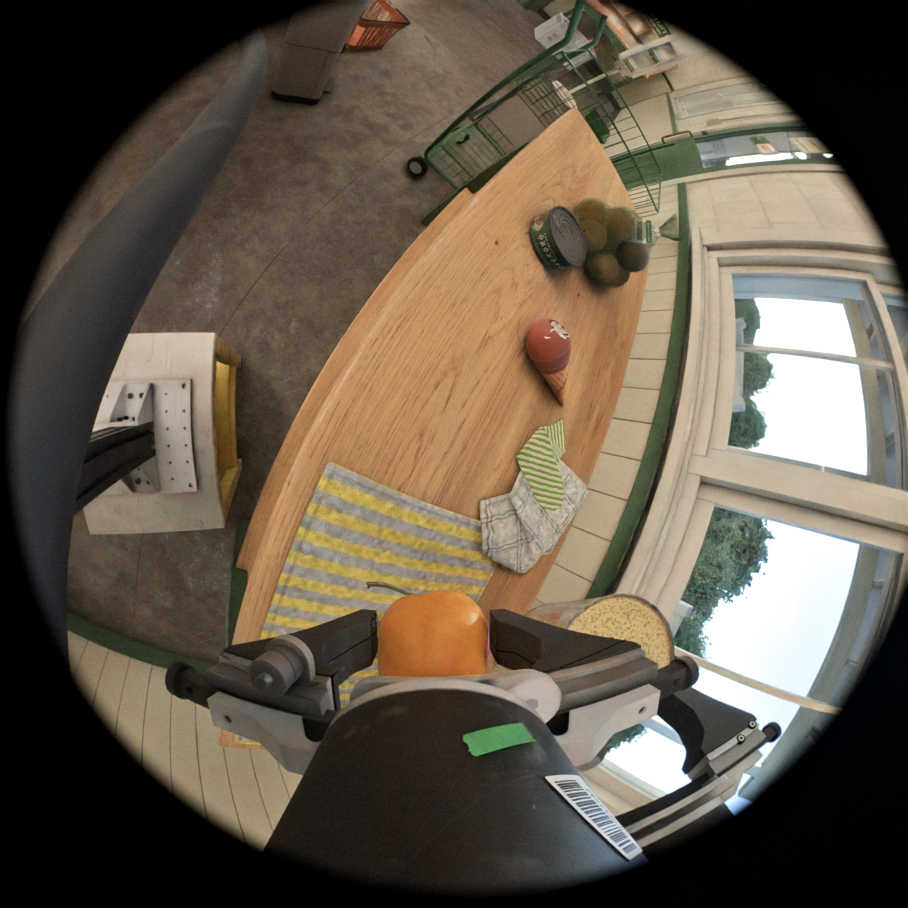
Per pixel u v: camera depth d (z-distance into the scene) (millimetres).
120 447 197
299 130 575
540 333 334
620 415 648
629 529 509
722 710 68
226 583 748
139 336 262
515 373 377
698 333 518
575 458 515
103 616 376
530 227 348
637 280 625
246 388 748
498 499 387
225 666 51
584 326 472
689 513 465
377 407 268
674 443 481
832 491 249
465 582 381
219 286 618
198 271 558
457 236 284
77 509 102
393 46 566
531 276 369
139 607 500
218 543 730
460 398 328
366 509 273
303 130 584
